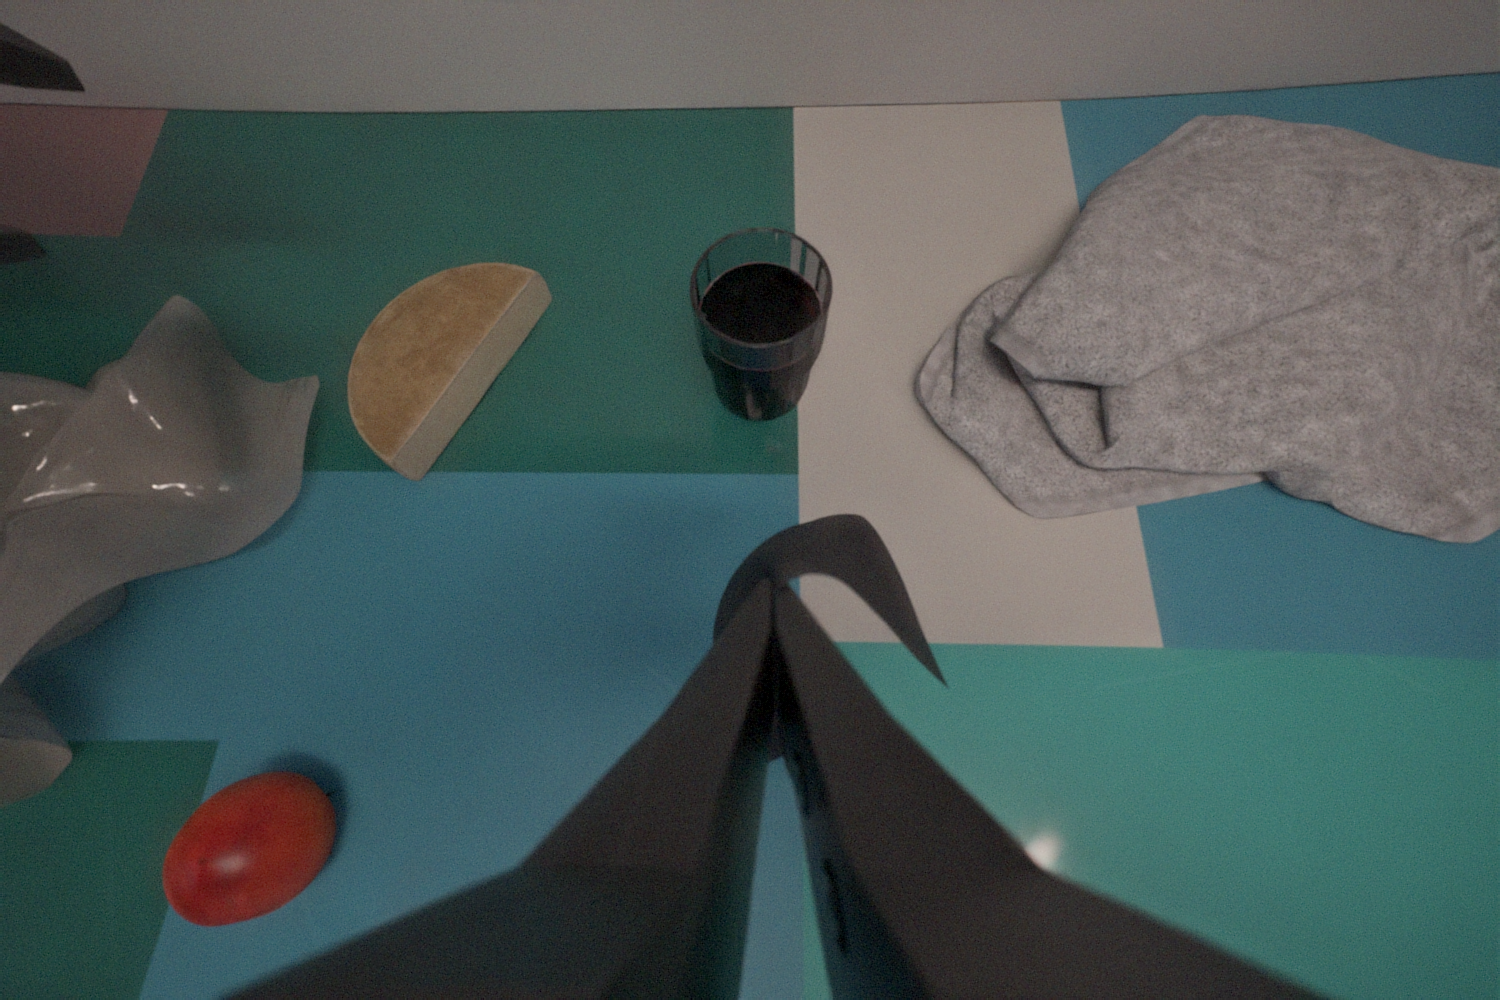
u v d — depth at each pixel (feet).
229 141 1.435
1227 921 0.890
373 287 1.294
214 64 1.361
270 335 1.267
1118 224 1.083
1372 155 1.130
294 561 1.113
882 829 0.184
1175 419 1.025
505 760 0.994
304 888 0.899
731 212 1.317
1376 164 1.104
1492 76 1.335
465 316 1.149
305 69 1.358
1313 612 1.015
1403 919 0.886
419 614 1.074
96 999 0.922
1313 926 0.886
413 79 1.367
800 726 0.250
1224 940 0.884
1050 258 1.249
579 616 1.062
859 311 1.227
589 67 1.328
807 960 0.893
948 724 0.984
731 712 0.240
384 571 1.101
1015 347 1.025
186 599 1.100
